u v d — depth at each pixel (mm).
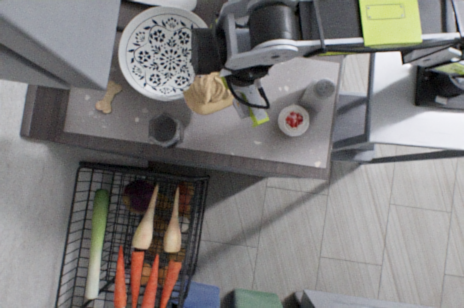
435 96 773
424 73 775
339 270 1635
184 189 1193
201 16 755
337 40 399
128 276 1584
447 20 421
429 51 453
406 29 409
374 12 405
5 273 664
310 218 1645
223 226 1641
